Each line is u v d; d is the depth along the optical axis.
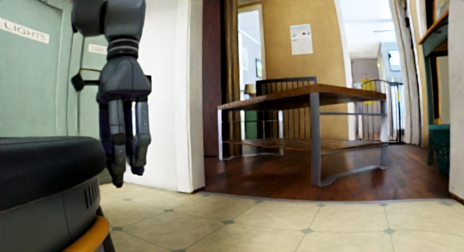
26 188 0.113
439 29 0.989
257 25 4.719
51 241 0.138
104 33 0.362
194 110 1.068
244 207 0.856
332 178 1.124
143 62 1.157
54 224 0.143
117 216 0.716
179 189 1.053
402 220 0.555
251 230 0.648
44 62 0.786
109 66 0.352
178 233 0.624
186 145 1.031
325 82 3.200
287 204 0.865
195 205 0.886
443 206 0.597
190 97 1.044
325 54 3.178
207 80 2.399
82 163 0.181
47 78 0.801
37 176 0.121
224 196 1.007
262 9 3.545
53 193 0.133
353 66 6.763
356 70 6.729
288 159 2.074
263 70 3.565
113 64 0.353
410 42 2.499
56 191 0.137
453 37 0.630
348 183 1.093
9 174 0.106
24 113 0.726
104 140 0.385
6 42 0.690
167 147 1.095
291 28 3.363
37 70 0.763
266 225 0.679
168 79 1.084
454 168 0.637
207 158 2.320
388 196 0.799
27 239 0.123
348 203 0.797
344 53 3.045
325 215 0.716
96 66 1.040
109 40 0.368
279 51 3.464
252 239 0.588
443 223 0.495
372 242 0.476
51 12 0.799
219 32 2.337
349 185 1.054
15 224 0.118
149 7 1.147
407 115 2.686
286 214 0.761
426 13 1.783
